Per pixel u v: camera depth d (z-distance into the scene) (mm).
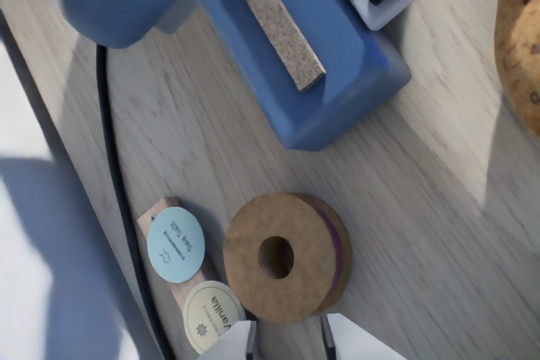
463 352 299
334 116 300
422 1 315
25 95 505
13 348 358
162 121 413
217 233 384
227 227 380
